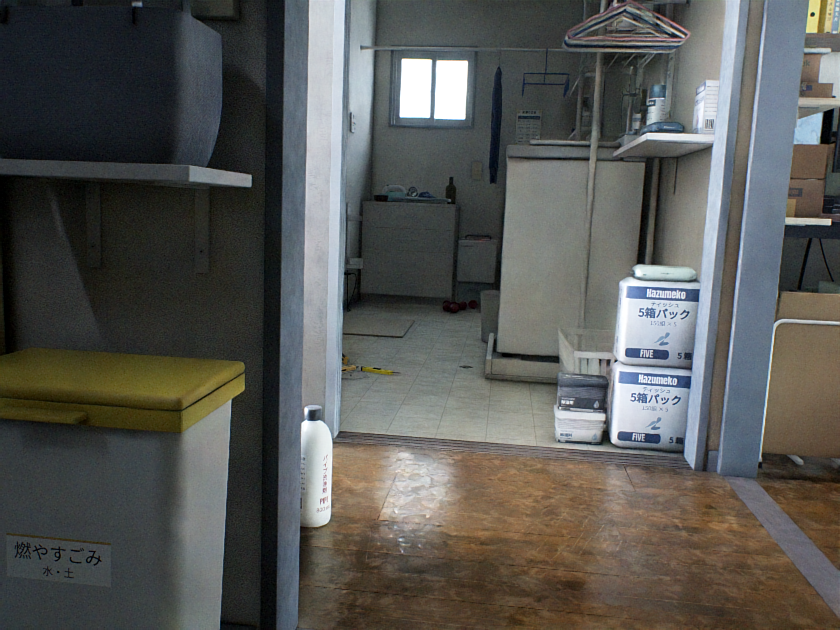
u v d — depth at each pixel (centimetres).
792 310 198.9
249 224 100.4
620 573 141.2
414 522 160.4
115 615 85.7
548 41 527.2
